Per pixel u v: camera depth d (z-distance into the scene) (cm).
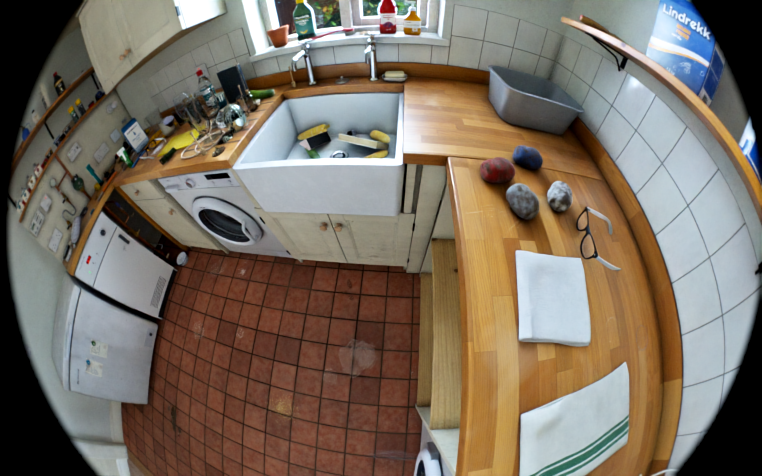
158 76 71.1
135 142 73.0
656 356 21.6
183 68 73.3
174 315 114.2
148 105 86.4
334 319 120.4
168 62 66.7
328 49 80.1
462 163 54.9
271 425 83.7
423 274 126.6
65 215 39.3
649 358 22.2
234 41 69.3
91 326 43.1
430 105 72.8
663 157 27.4
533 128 66.4
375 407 93.5
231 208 90.6
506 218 45.2
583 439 17.6
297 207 80.8
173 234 121.5
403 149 58.1
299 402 93.4
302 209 81.7
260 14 68.1
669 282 25.3
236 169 63.4
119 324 67.6
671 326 21.0
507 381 27.8
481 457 20.9
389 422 88.6
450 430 51.8
